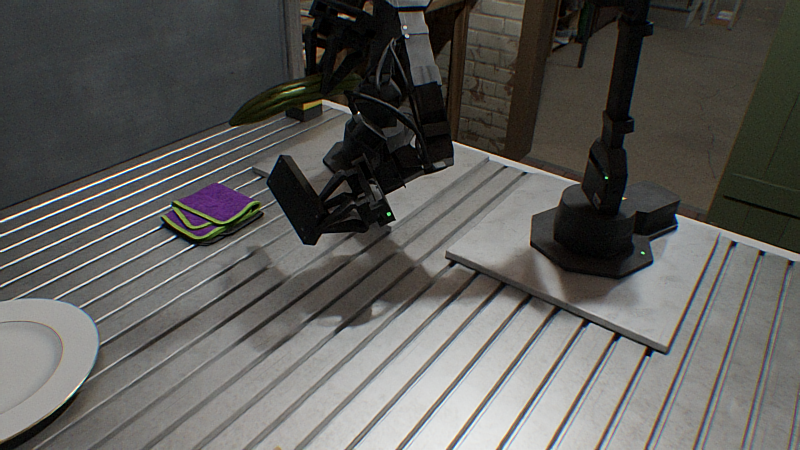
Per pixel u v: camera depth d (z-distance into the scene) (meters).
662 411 0.740
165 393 0.727
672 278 0.932
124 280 0.906
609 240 0.937
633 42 0.806
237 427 0.686
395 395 0.734
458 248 0.984
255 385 0.740
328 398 0.726
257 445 0.667
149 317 0.845
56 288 0.885
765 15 5.857
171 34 1.227
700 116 3.486
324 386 0.742
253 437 0.675
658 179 2.786
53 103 1.078
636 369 0.786
